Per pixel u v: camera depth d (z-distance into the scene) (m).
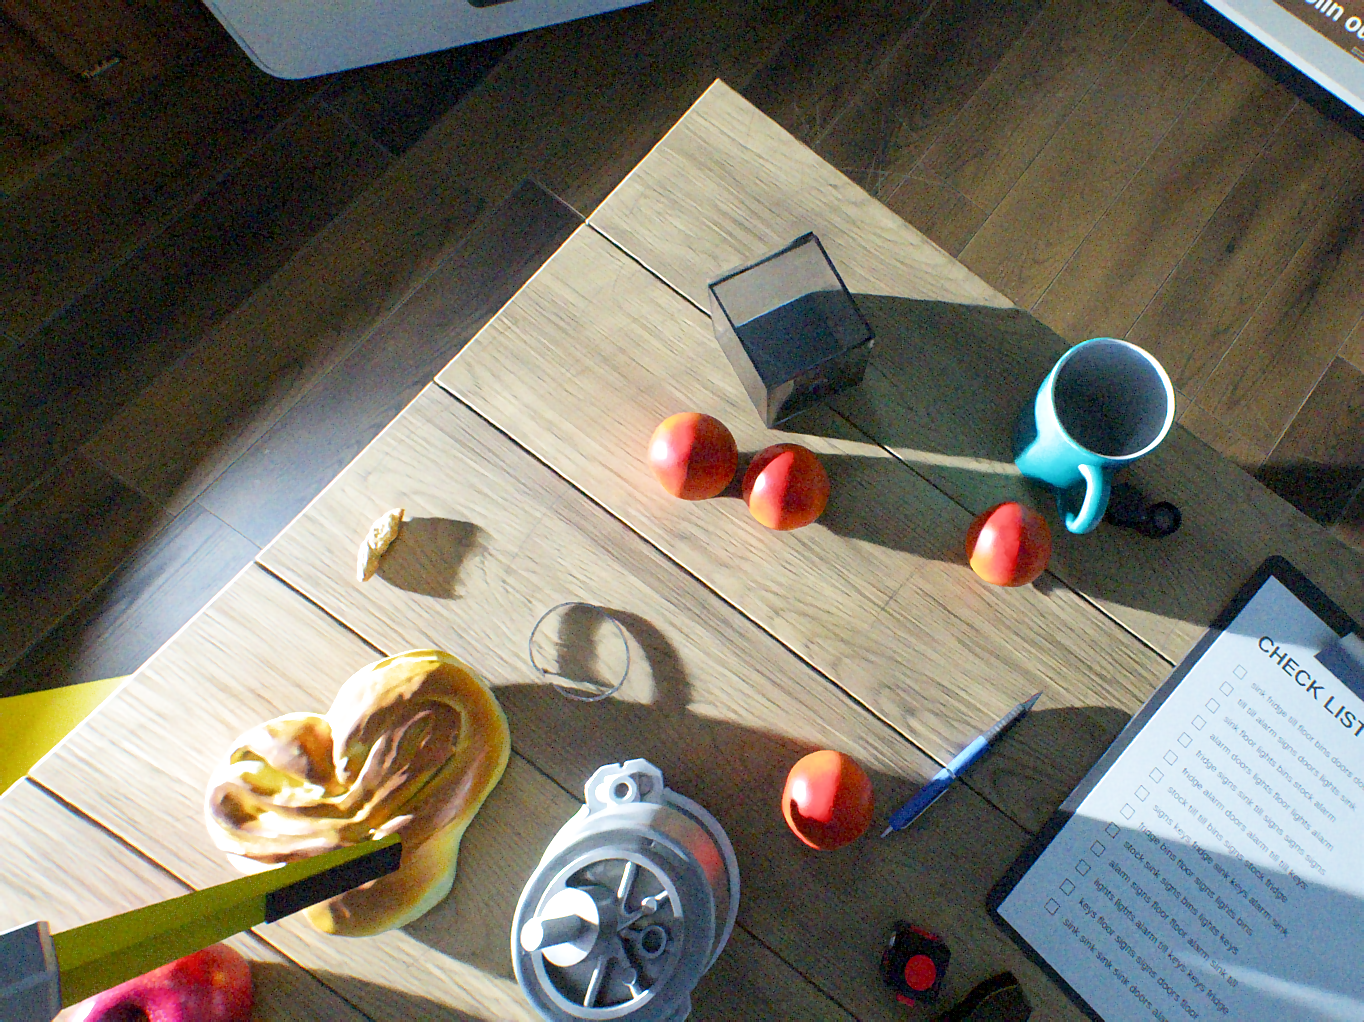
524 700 0.546
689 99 1.525
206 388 1.341
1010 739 0.575
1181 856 0.569
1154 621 0.602
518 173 1.463
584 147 1.485
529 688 0.547
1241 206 1.610
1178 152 1.617
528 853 0.529
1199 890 0.566
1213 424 1.520
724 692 0.560
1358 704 0.602
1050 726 0.580
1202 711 0.589
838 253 0.629
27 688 1.241
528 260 1.436
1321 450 1.533
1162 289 1.560
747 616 0.578
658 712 0.553
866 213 0.637
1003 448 0.614
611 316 0.600
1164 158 1.611
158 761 0.519
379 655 0.542
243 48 1.358
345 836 0.480
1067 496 0.587
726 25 1.560
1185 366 1.535
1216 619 0.605
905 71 1.585
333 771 0.488
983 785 0.567
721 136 0.636
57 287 1.346
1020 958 0.550
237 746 0.490
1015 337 0.632
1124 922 0.557
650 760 0.547
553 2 1.466
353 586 0.548
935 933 0.547
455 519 0.562
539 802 0.535
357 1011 0.506
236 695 0.529
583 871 0.423
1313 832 0.582
